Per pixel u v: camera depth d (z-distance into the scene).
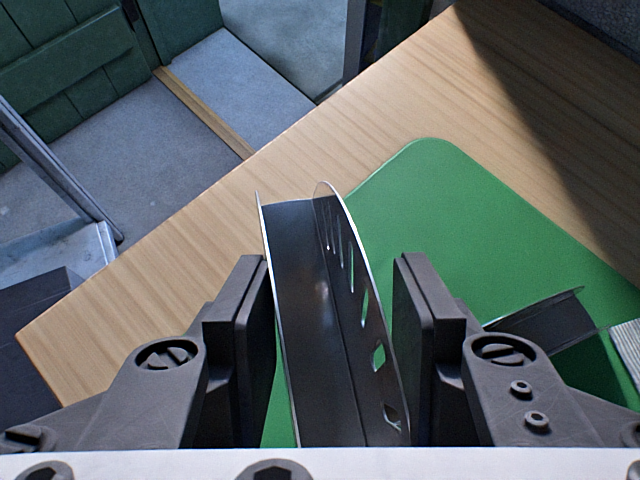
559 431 0.054
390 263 0.290
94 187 1.346
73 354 0.269
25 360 0.900
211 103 1.475
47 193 1.337
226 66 1.538
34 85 1.222
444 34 0.375
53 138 1.396
